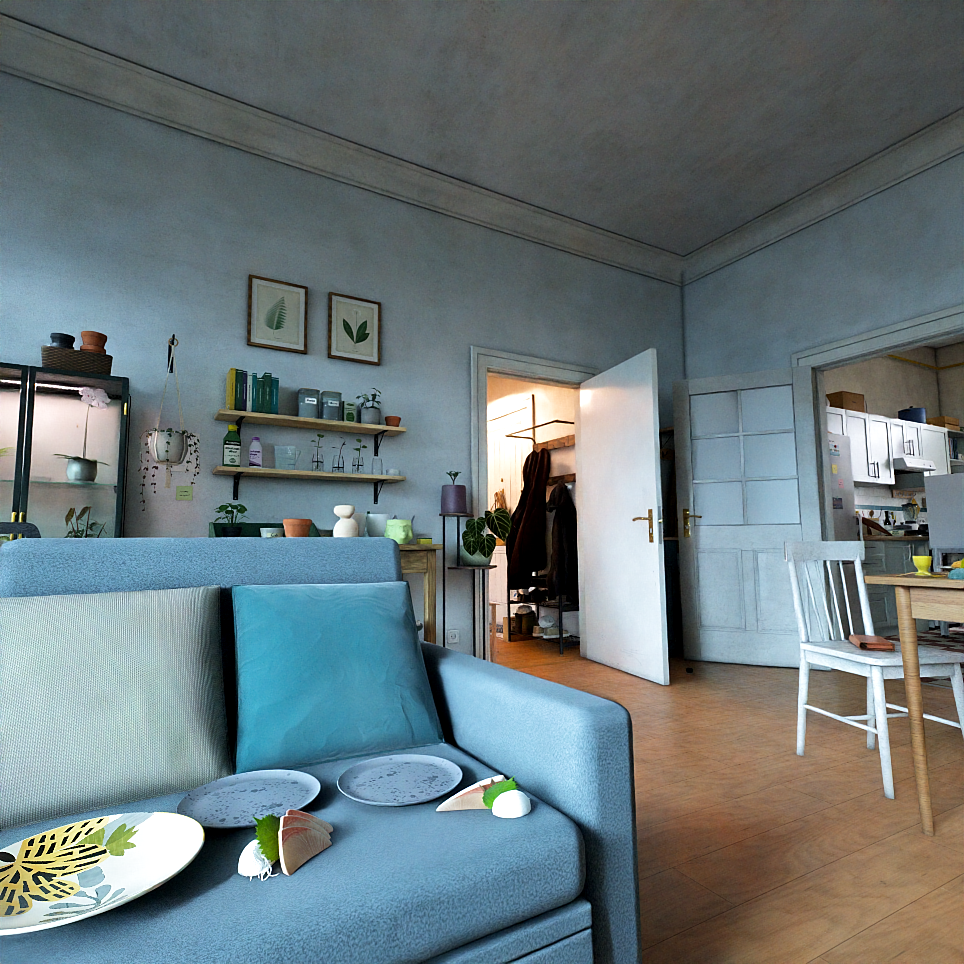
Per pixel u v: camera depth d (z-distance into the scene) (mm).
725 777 2208
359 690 1229
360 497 3653
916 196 3792
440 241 4111
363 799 990
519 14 2802
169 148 3290
